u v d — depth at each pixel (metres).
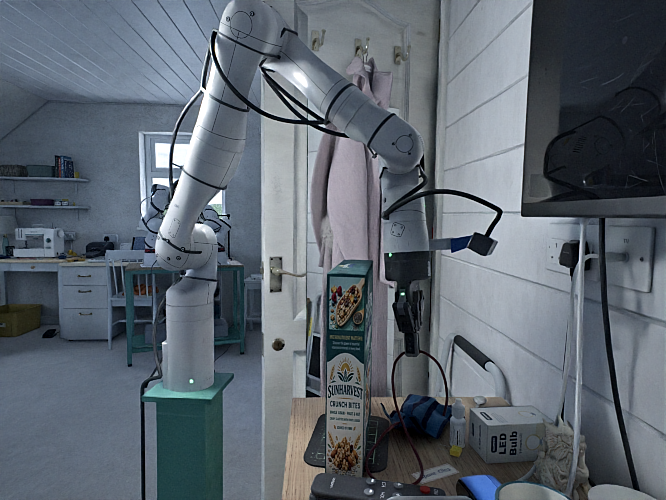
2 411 2.705
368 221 1.338
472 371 1.199
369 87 1.331
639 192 0.409
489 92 1.101
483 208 1.129
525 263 0.908
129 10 2.510
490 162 1.088
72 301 4.078
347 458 0.636
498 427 0.690
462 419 0.736
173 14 2.545
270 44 0.711
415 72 1.485
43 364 3.521
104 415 2.644
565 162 0.525
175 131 0.859
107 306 4.095
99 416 2.631
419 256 0.700
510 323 0.974
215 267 0.892
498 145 1.043
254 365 3.511
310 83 0.733
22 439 2.375
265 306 1.346
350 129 0.721
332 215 1.307
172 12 2.520
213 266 0.891
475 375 1.178
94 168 4.646
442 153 1.463
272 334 1.362
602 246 0.500
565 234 0.758
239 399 2.870
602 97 0.462
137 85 3.963
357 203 1.296
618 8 0.442
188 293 0.858
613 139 0.444
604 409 0.669
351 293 0.616
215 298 4.181
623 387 0.629
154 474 2.055
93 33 2.847
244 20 0.687
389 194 0.714
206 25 2.681
